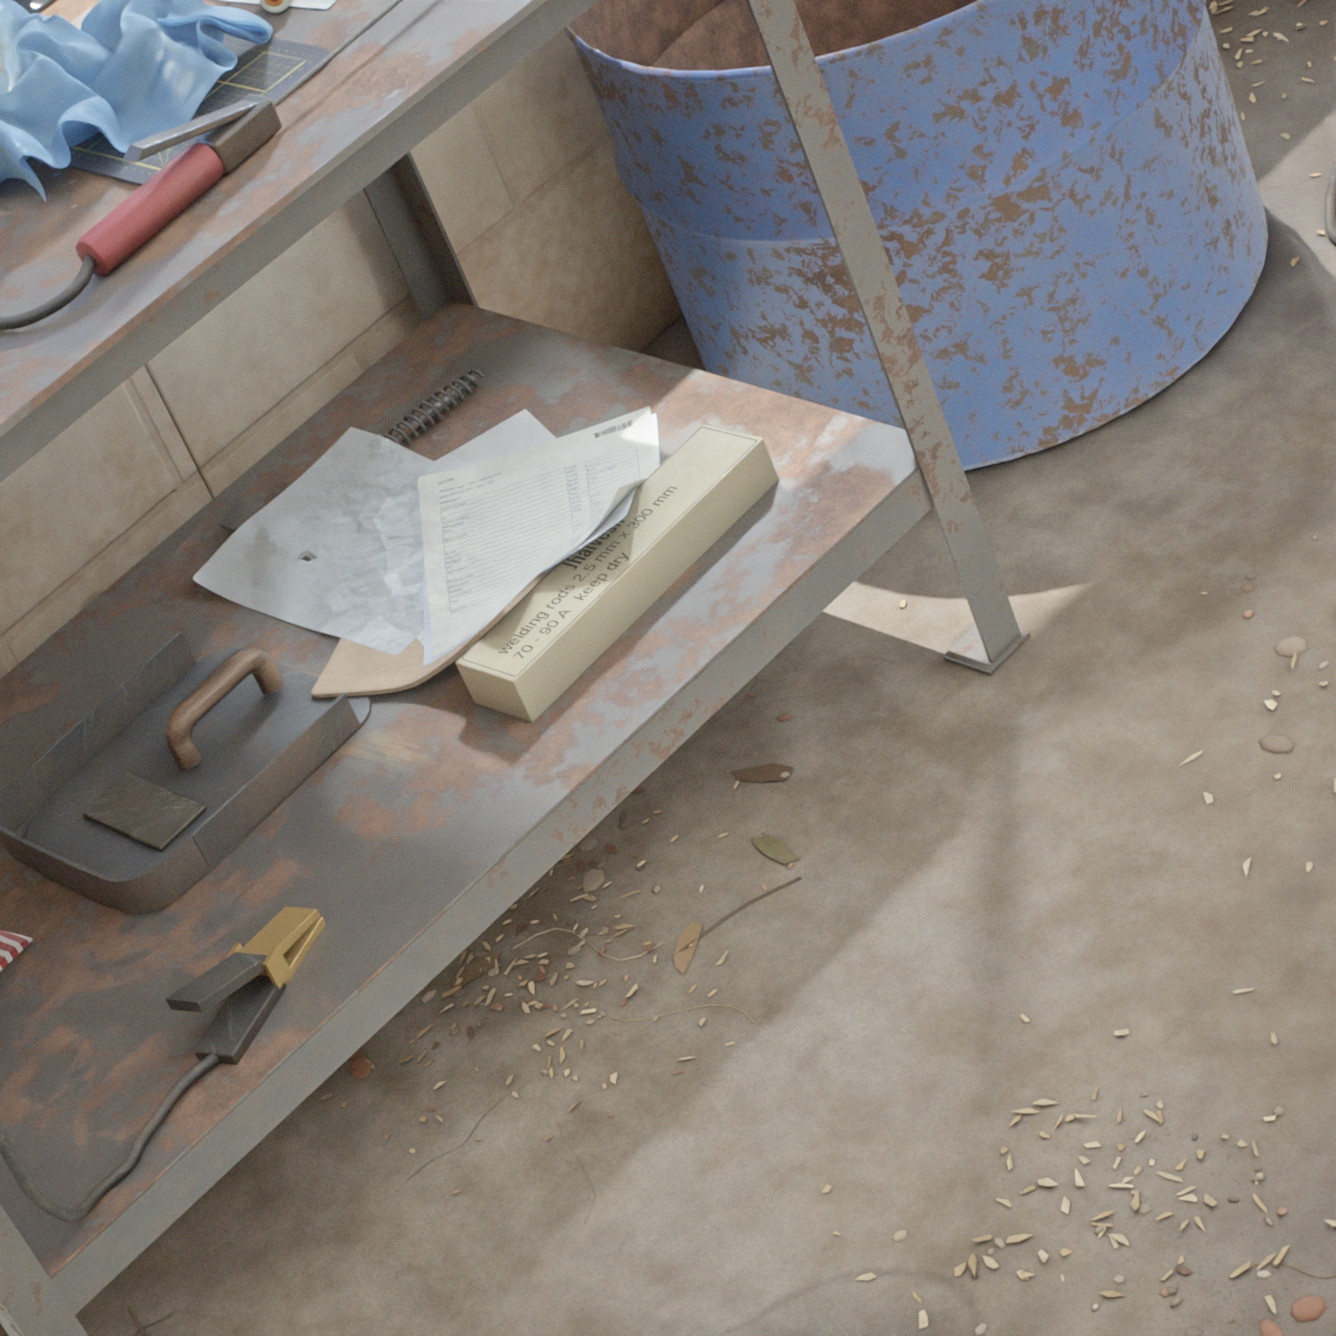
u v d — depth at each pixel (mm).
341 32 2563
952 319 3161
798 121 2723
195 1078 2644
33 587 3220
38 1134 2675
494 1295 2693
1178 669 2959
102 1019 2753
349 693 2953
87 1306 2844
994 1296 2514
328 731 2895
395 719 2915
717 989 2865
